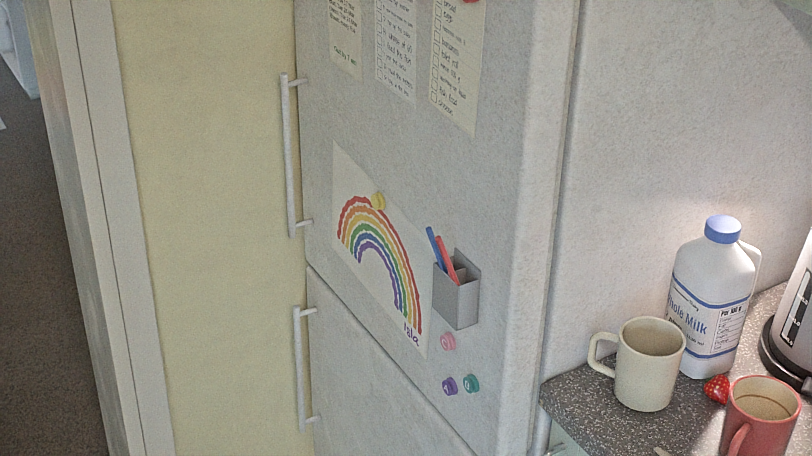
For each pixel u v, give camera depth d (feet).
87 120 5.230
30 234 10.816
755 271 4.711
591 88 4.014
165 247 5.891
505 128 4.090
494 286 4.500
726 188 4.753
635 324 4.622
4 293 10.043
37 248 10.625
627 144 4.273
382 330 5.647
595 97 4.048
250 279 6.307
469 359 4.882
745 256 4.521
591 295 4.640
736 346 4.740
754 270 4.532
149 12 5.174
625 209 4.468
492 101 4.116
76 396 8.946
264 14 5.493
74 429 8.640
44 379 9.108
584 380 4.756
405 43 4.571
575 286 4.553
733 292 4.513
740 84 4.446
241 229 6.093
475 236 4.520
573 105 4.040
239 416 6.812
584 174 4.231
